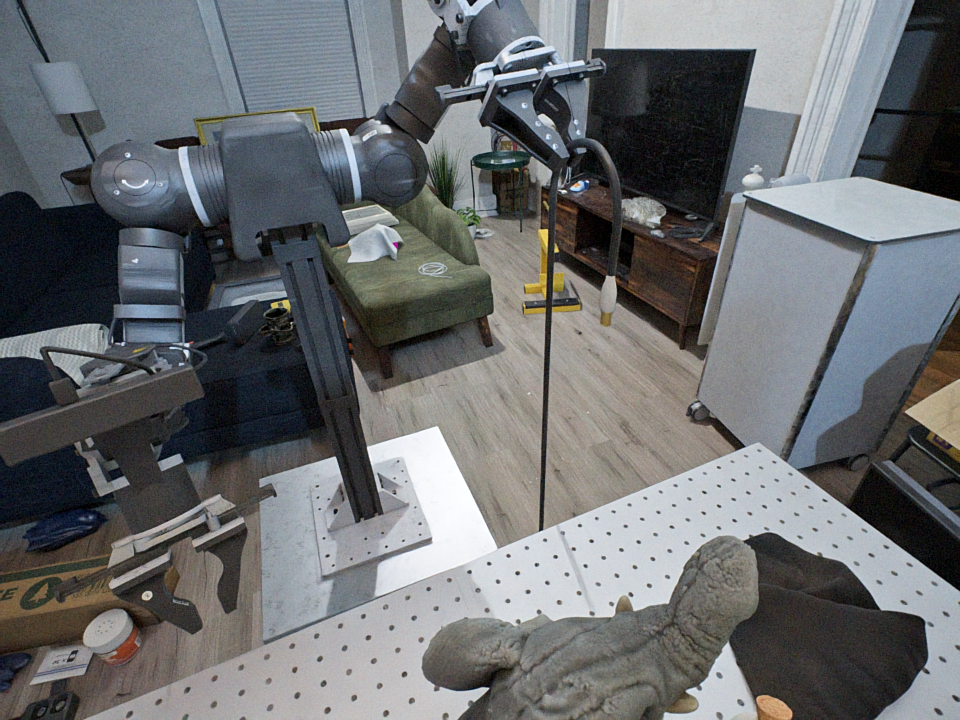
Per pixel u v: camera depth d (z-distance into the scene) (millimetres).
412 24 3320
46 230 2461
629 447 1826
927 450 1141
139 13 3027
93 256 2617
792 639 483
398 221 2893
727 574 278
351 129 3577
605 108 2750
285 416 1710
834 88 1813
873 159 4292
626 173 2708
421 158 670
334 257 2557
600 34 3690
